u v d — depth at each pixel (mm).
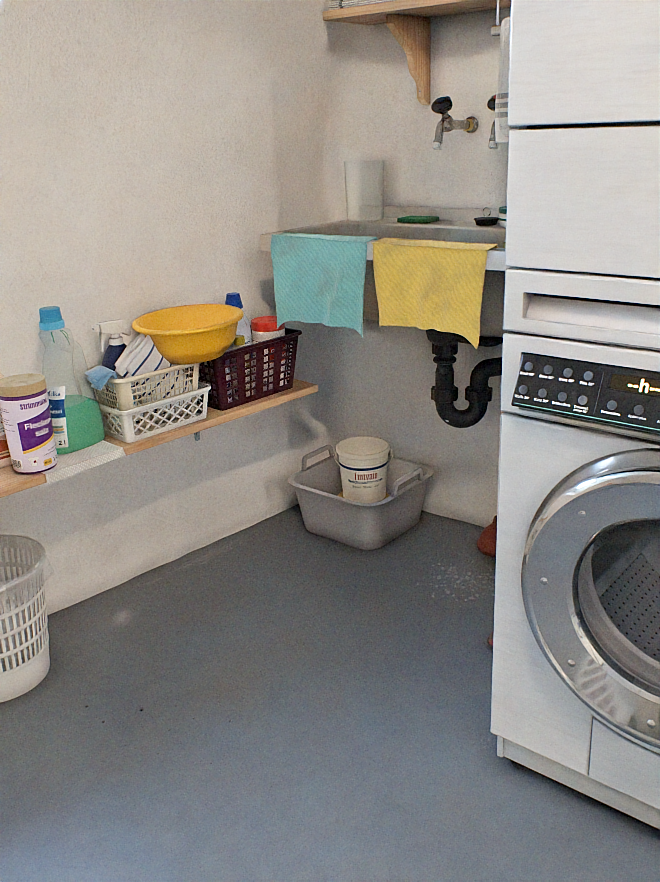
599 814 1493
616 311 1199
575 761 1455
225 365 2337
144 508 2329
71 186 1958
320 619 2115
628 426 1179
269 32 2160
